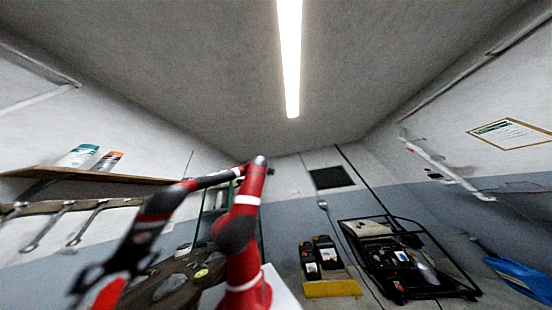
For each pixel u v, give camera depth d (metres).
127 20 0.551
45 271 0.448
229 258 0.405
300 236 1.696
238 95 1.029
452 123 1.139
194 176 1.292
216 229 0.349
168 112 1.098
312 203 1.944
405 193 1.789
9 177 0.439
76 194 0.562
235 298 0.336
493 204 1.055
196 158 1.408
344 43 0.765
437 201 1.471
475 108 0.986
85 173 0.508
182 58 0.720
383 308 0.892
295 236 1.707
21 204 0.437
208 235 1.188
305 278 1.318
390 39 0.781
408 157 1.643
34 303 0.415
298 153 2.659
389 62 0.934
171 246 0.872
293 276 1.388
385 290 0.935
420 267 1.030
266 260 1.599
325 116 1.515
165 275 0.601
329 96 1.192
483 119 0.966
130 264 0.267
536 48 0.710
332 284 1.100
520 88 0.790
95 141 0.674
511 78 0.808
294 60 0.765
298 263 1.521
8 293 0.386
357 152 2.392
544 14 0.634
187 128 1.356
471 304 0.841
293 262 1.536
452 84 1.063
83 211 0.566
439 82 1.136
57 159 0.544
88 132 0.660
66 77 0.596
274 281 0.444
